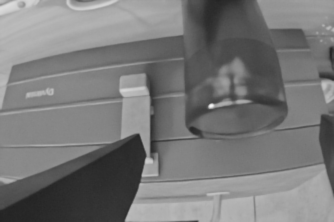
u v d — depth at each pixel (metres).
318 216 0.456
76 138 0.281
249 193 0.357
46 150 0.281
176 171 0.249
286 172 0.232
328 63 0.358
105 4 0.251
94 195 0.067
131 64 0.307
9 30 0.281
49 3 0.240
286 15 0.275
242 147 0.248
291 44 0.286
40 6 0.242
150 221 0.548
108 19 0.286
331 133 0.066
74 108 0.297
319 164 0.225
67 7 0.249
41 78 0.325
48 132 0.290
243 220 0.504
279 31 0.296
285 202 0.495
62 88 0.312
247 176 0.236
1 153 0.290
